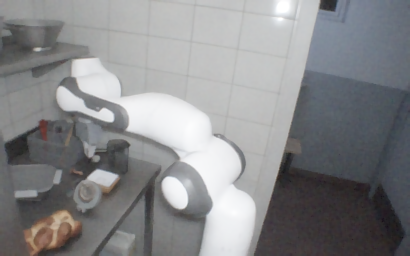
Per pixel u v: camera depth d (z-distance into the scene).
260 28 1.117
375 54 2.528
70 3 1.285
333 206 2.743
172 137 0.585
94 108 0.647
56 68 1.441
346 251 2.204
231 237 0.564
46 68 1.315
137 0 1.200
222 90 1.254
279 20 1.087
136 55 1.297
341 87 2.723
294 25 1.079
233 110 1.275
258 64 1.172
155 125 0.601
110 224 1.039
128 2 1.213
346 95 2.737
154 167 1.428
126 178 1.314
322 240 2.299
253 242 1.511
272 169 1.319
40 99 1.450
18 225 0.515
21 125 1.358
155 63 1.288
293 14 1.065
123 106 0.621
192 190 0.523
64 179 1.241
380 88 2.625
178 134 0.576
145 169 1.402
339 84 2.718
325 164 3.059
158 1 1.180
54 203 1.094
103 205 1.127
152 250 1.762
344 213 2.655
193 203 0.529
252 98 1.233
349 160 2.970
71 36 1.348
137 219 1.690
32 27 1.023
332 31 2.559
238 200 0.572
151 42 1.256
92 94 0.662
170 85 1.309
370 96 2.677
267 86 1.196
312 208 2.682
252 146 1.316
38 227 0.902
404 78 2.532
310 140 3.006
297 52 1.102
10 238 0.499
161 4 1.181
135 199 1.198
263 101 1.225
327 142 2.964
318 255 2.143
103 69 0.783
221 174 0.575
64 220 0.956
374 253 2.205
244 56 1.175
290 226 2.423
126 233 1.533
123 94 1.391
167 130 0.586
